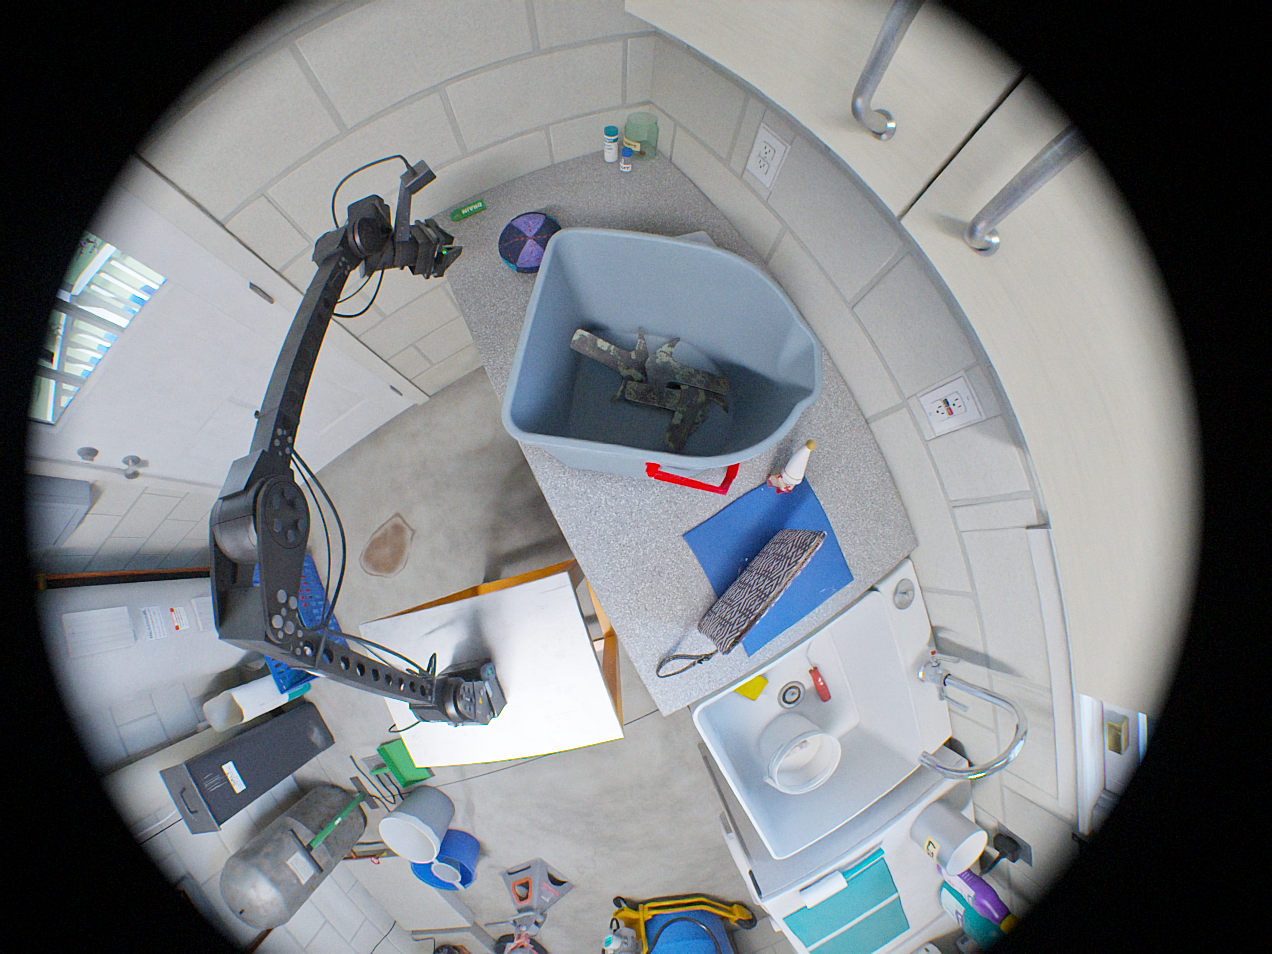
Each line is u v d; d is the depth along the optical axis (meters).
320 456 1.476
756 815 0.741
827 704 0.964
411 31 0.298
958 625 0.602
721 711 0.966
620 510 0.671
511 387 0.420
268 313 0.682
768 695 0.970
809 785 0.777
